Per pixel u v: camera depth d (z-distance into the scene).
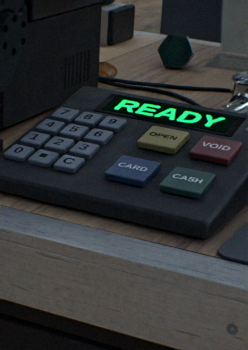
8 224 0.711
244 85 0.977
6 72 0.813
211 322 0.650
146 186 0.735
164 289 0.659
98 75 1.051
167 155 0.775
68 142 0.789
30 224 0.712
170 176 0.733
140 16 6.042
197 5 2.836
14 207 0.741
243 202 0.749
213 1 2.811
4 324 0.768
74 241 0.688
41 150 0.778
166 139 0.783
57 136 0.799
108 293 0.680
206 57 1.257
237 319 0.641
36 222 0.716
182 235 0.708
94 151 0.778
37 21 0.920
